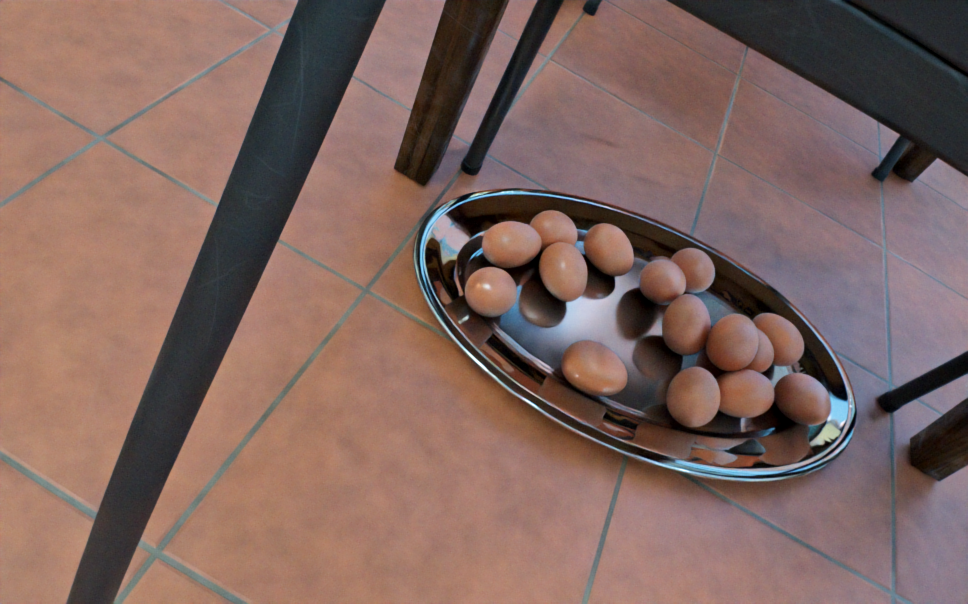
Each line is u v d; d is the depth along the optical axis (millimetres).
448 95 622
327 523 463
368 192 669
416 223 665
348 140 705
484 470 527
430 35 880
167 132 628
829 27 160
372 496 485
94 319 496
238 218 186
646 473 577
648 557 529
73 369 469
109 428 453
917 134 167
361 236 631
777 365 696
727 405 624
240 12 774
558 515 525
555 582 492
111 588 273
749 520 583
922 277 928
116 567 265
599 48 1014
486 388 574
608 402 608
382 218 654
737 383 623
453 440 533
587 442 575
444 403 551
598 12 1086
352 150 698
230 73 706
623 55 1027
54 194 548
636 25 1104
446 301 596
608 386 580
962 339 870
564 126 858
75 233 533
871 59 161
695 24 1186
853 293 846
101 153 588
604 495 550
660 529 548
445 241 645
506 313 632
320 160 673
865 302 843
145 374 484
